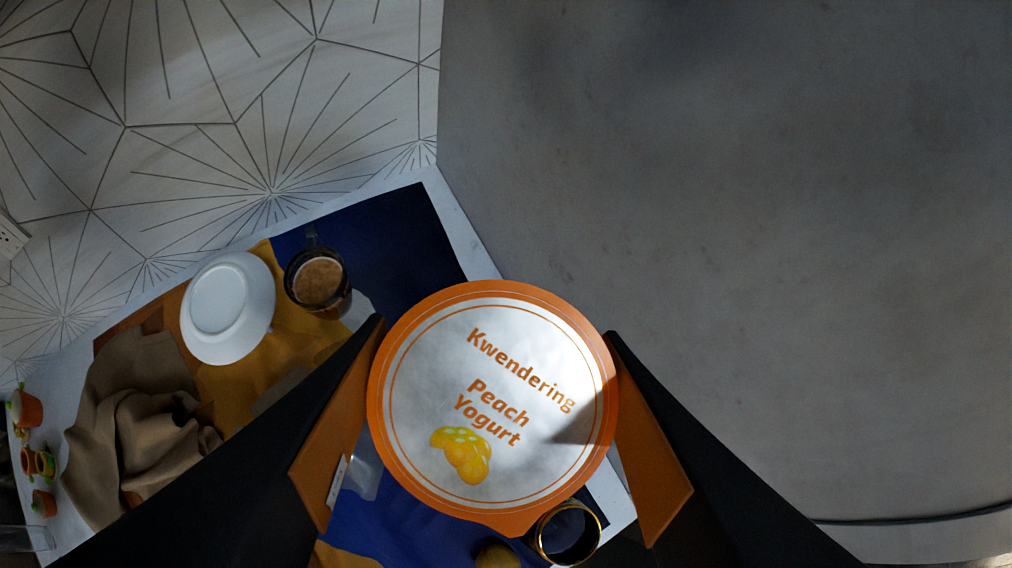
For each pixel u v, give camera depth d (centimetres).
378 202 53.0
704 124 15.5
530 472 8.7
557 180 29.8
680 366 24.7
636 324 28.0
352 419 7.7
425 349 8.8
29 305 19.3
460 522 37.0
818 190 11.4
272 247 46.4
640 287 25.8
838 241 11.2
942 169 5.5
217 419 35.4
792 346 15.2
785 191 13.0
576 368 9.0
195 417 34.6
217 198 37.1
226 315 34.5
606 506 40.5
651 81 17.0
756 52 11.0
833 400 13.2
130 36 13.9
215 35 20.7
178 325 38.7
